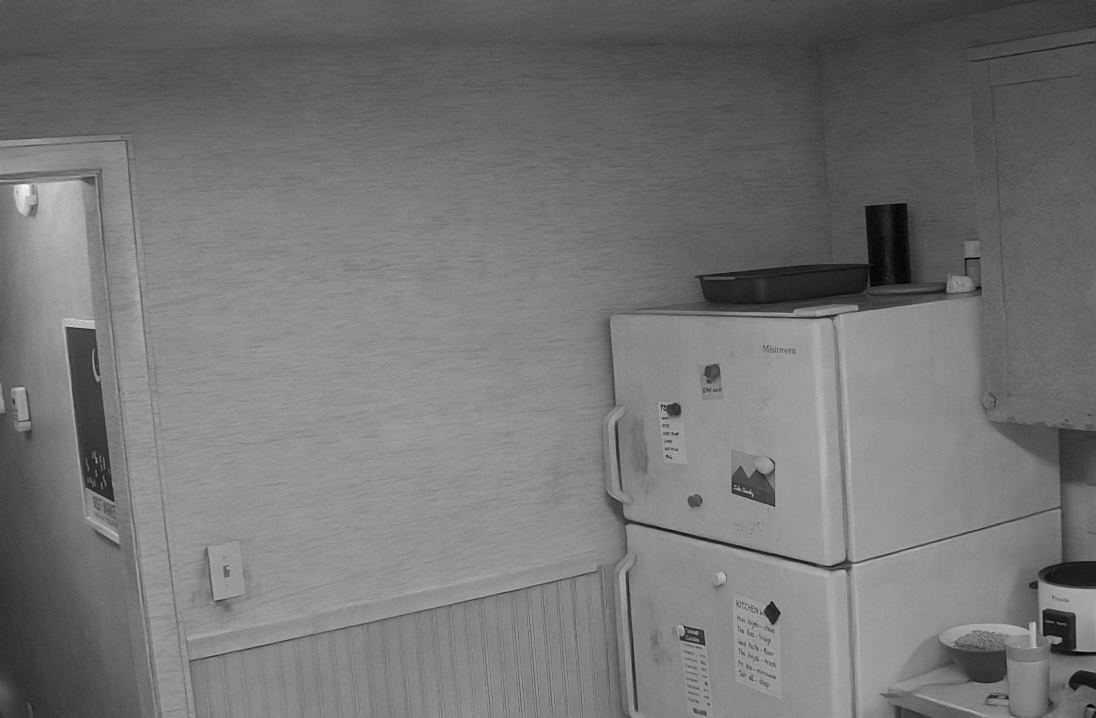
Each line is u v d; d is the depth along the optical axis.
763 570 2.931
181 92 2.838
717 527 3.049
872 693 2.837
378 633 3.120
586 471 3.382
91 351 3.306
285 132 2.957
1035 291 2.802
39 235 3.724
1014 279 2.845
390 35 2.931
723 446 2.998
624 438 3.314
